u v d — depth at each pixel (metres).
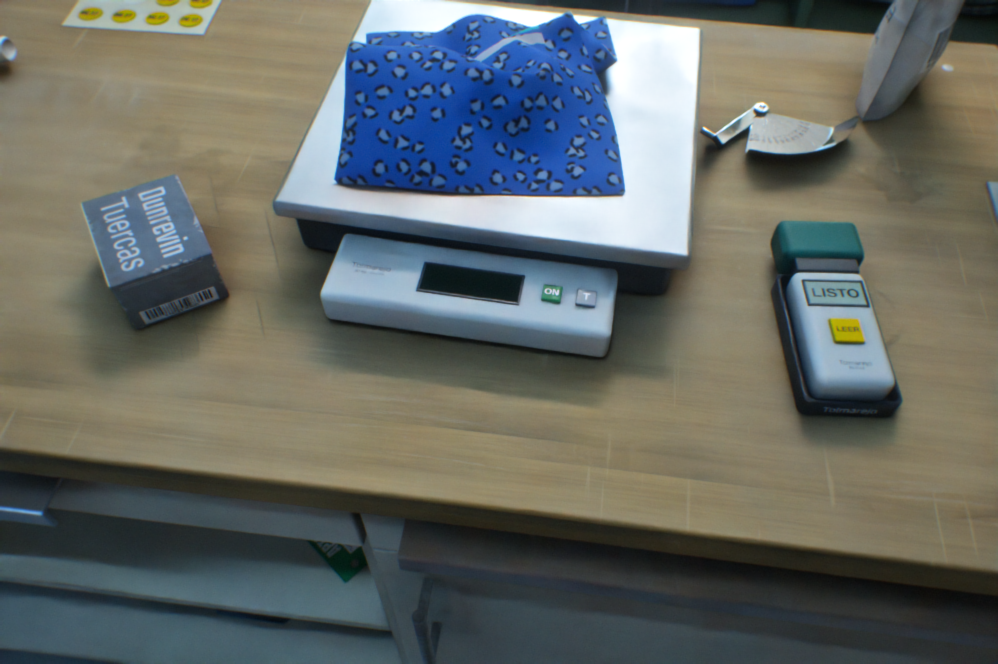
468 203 0.613
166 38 0.842
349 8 0.882
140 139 0.748
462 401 0.586
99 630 1.256
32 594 1.287
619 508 0.539
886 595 0.568
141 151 0.738
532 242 0.596
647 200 0.619
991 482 0.558
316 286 0.648
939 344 0.627
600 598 0.693
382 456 0.558
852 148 0.763
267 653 1.241
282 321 0.626
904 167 0.748
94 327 0.619
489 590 0.713
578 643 0.808
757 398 0.594
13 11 0.862
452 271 0.608
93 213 0.616
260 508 0.619
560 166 0.624
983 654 0.683
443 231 0.601
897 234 0.697
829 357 0.574
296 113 0.775
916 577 0.541
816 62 0.842
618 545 0.563
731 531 0.532
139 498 0.632
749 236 0.692
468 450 0.562
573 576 0.570
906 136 0.775
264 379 0.594
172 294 0.606
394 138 0.612
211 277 0.613
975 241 0.694
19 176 0.715
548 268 0.612
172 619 1.268
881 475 0.559
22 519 0.604
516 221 0.603
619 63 0.721
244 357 0.605
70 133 0.750
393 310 0.592
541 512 0.537
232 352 0.608
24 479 0.606
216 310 0.631
